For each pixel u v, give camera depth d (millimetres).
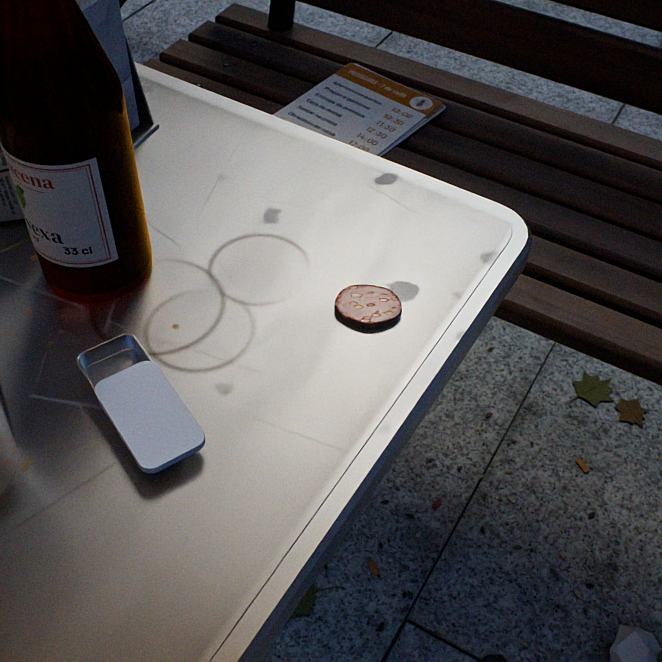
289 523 381
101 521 379
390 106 1087
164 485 392
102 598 356
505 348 1419
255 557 370
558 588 1139
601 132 1081
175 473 397
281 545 374
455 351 453
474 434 1303
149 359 428
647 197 1004
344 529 393
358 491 394
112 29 507
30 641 343
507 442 1294
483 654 1078
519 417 1326
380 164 556
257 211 521
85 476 395
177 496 389
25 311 462
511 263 496
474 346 1421
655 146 1064
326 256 496
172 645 343
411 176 548
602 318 850
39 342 448
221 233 507
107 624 348
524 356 1409
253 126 579
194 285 478
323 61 1173
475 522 1203
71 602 354
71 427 413
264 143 567
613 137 1075
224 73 1143
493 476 1254
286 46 1197
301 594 373
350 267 490
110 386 415
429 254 499
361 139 1039
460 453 1280
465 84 1147
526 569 1157
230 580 362
